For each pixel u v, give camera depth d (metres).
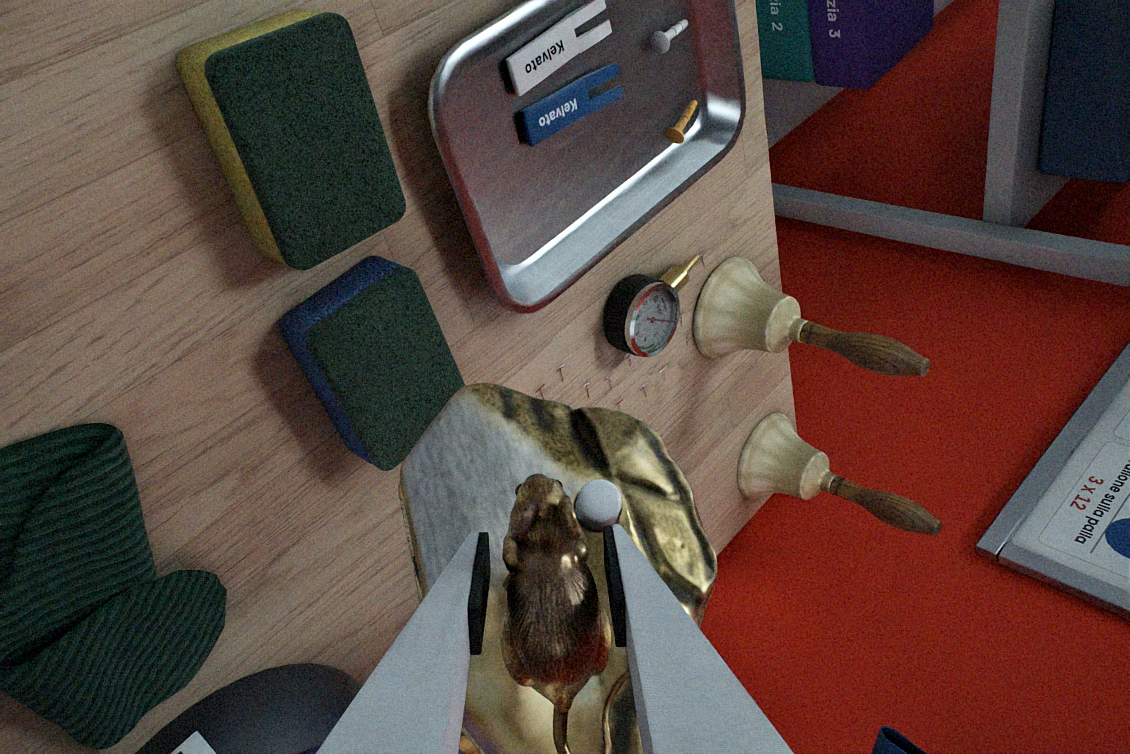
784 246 1.228
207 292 0.418
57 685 0.403
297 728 0.485
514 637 0.177
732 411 0.779
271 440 0.465
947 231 1.084
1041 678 0.707
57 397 0.388
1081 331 0.981
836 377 1.007
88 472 0.391
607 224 0.576
